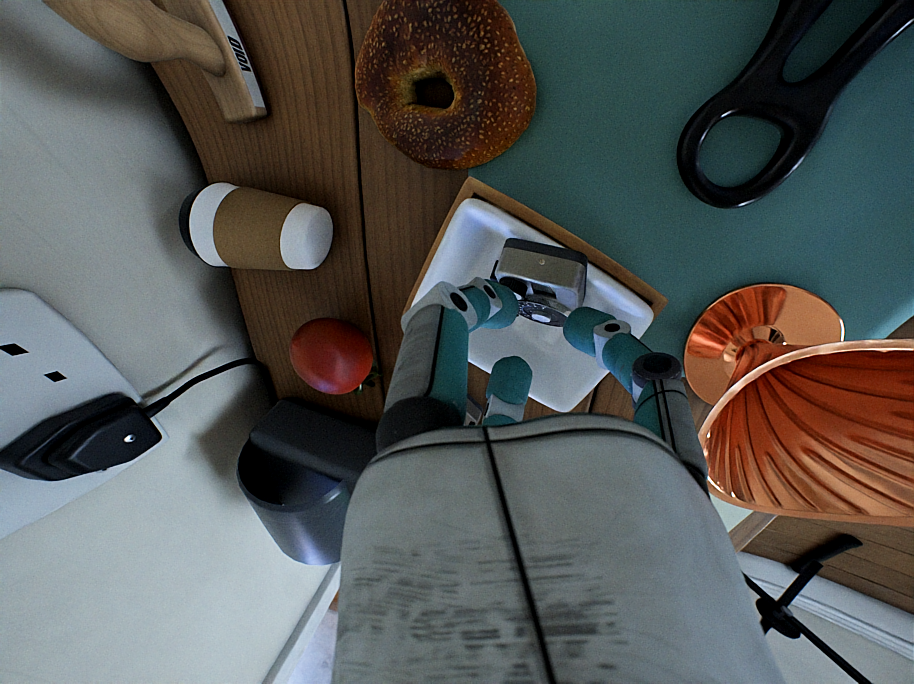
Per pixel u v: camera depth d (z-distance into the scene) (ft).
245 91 0.645
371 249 0.837
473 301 0.348
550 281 0.499
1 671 0.810
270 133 0.734
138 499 0.888
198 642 1.164
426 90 0.610
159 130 0.803
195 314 0.978
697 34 0.468
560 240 0.594
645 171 0.586
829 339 0.621
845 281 0.576
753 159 0.521
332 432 1.093
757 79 0.451
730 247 0.605
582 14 0.487
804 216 0.542
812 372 0.580
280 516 0.878
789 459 0.580
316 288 0.945
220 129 0.761
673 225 0.622
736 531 1.001
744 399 0.656
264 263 0.741
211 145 0.792
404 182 0.728
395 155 0.699
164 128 0.811
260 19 0.617
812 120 0.460
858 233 0.538
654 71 0.498
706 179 0.532
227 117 0.684
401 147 0.614
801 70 0.466
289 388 1.220
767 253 0.587
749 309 0.640
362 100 0.592
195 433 1.031
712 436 0.573
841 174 0.507
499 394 0.481
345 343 0.828
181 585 1.053
